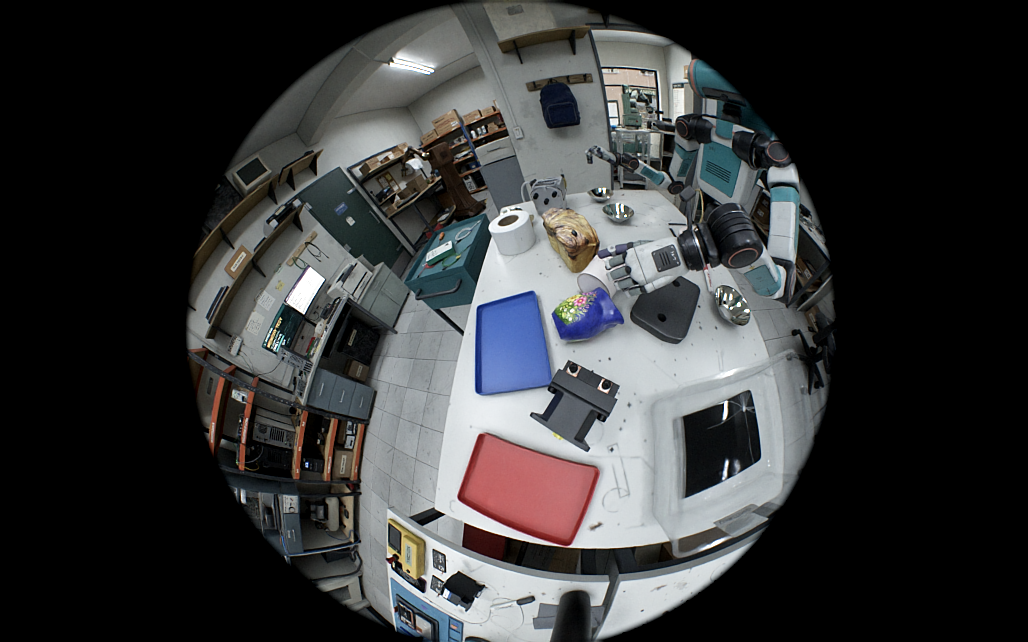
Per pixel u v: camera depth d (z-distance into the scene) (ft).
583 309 1.070
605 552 1.468
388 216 7.344
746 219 0.262
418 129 7.970
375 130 4.981
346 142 3.827
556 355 1.314
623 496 0.678
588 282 1.293
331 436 3.212
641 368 1.046
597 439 0.933
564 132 3.477
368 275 5.390
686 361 0.926
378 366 5.836
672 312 1.038
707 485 0.439
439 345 5.277
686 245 0.539
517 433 1.115
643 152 5.232
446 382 4.542
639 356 1.090
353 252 5.932
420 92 5.064
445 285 2.627
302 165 2.316
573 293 1.535
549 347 1.364
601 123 2.937
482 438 1.151
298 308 3.482
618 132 4.527
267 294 2.540
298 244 3.450
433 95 5.793
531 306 1.598
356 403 4.273
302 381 2.758
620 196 2.141
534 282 1.743
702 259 0.503
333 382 3.658
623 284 0.884
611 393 0.712
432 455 3.591
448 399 4.270
